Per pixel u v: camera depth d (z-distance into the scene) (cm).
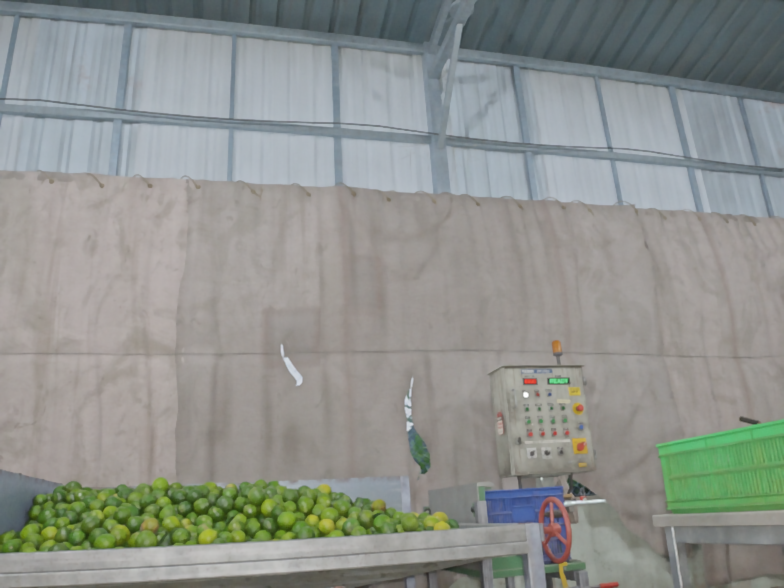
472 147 491.1
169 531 201.9
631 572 406.0
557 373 377.0
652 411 432.6
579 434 368.0
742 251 506.6
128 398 360.6
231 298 390.6
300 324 396.2
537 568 198.9
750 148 566.9
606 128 528.0
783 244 521.1
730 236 505.0
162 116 436.2
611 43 534.9
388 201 447.7
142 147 431.3
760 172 553.3
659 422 430.6
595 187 510.4
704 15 518.1
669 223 502.2
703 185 539.1
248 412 372.7
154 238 395.8
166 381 371.2
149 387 367.1
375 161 470.3
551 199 496.4
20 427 343.6
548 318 438.4
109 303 376.2
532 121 516.8
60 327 367.6
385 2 481.0
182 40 464.9
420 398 400.9
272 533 204.0
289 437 372.4
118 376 364.0
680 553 171.6
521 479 397.7
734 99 582.3
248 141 451.3
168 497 229.0
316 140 466.6
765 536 142.5
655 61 559.6
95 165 421.6
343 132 465.5
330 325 400.5
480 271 435.4
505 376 368.7
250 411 373.1
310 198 433.7
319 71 485.9
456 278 429.7
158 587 181.7
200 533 192.8
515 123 512.0
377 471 374.0
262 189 430.6
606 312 449.6
